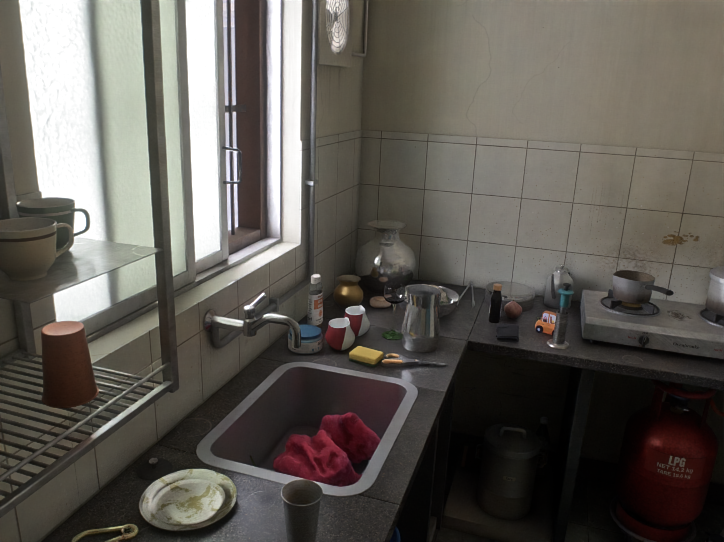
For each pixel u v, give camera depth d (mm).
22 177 976
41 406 1069
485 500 2360
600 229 2394
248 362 1842
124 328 1353
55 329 830
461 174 2511
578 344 2064
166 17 1392
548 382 2639
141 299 1430
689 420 2127
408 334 1950
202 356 1580
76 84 1161
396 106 2526
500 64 2353
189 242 1593
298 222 2094
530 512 2375
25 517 1062
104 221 1287
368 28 2476
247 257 1907
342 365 1850
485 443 2332
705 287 2327
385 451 1419
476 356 2713
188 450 1397
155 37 775
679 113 2201
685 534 2217
